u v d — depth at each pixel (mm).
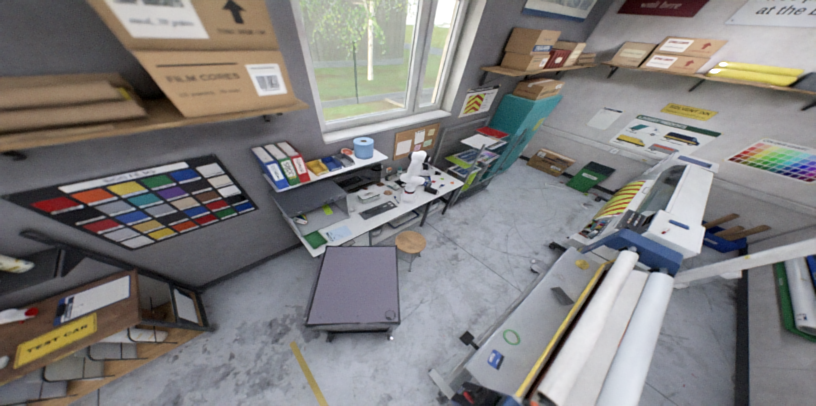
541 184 4288
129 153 1158
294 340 1997
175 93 830
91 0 622
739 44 2484
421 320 2202
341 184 2111
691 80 2843
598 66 3387
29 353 1204
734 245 3057
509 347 1396
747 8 2340
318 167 1843
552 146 4467
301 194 1810
